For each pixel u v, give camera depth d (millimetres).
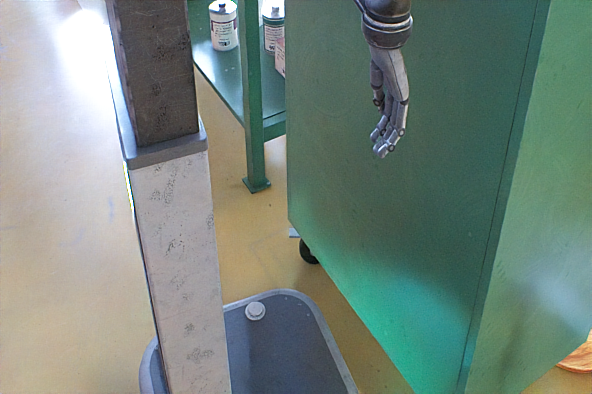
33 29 2960
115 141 2277
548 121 883
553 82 843
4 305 1706
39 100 2488
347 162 1345
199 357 951
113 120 2379
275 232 1922
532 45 801
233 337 1306
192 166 771
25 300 1720
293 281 1774
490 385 1226
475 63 906
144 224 785
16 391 1507
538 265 1091
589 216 1120
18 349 1598
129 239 1899
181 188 780
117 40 700
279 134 2029
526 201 956
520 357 1248
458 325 1128
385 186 1229
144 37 676
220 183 2097
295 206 1679
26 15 3076
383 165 1215
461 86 948
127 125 777
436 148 1047
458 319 1123
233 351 1279
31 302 1715
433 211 1104
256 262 1829
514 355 1225
